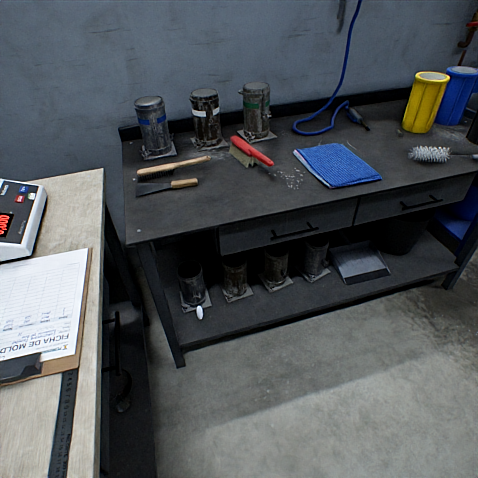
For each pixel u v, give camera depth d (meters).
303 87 1.546
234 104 1.506
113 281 1.893
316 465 1.192
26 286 0.738
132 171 1.232
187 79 1.380
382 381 1.411
